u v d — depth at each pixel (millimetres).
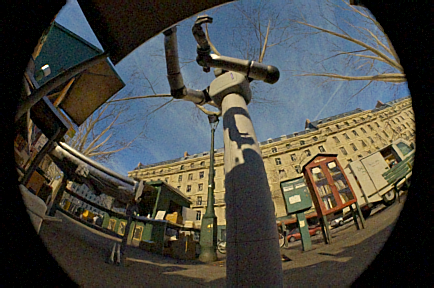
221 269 1059
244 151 442
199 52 504
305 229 1603
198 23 341
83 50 920
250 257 219
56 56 595
